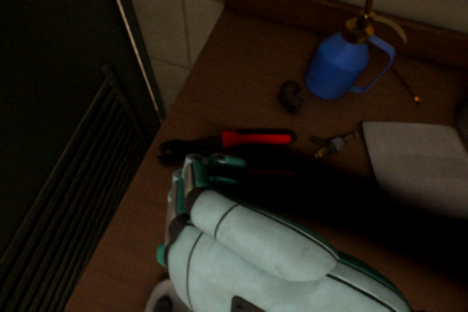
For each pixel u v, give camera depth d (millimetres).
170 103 908
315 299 93
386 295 91
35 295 498
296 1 435
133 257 274
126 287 260
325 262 99
